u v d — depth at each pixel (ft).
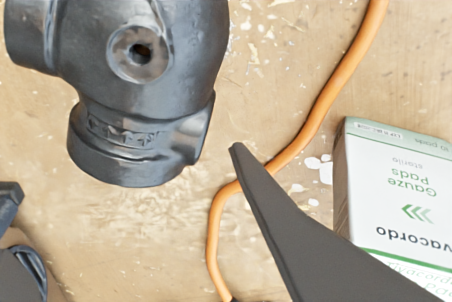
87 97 0.782
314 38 0.896
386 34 0.870
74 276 1.567
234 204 1.226
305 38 0.899
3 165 1.263
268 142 1.076
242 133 1.070
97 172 0.830
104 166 0.818
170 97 0.737
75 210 1.341
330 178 1.116
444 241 0.786
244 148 0.306
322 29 0.882
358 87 0.950
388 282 0.186
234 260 1.379
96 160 0.817
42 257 1.522
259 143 1.082
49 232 1.428
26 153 1.220
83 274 1.551
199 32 0.696
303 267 0.209
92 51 0.688
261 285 1.440
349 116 0.998
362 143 0.927
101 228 1.377
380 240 0.761
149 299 1.589
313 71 0.942
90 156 0.819
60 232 1.420
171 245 1.379
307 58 0.925
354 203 0.807
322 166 1.096
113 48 0.684
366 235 0.763
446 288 0.764
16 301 0.320
